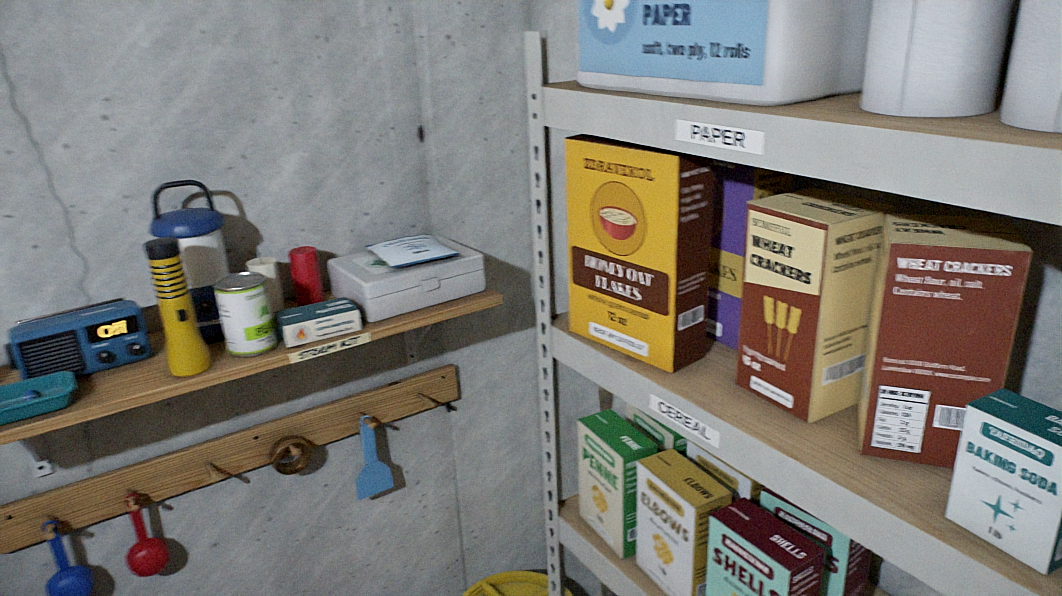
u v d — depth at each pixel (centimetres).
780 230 83.0
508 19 147.0
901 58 65.6
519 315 169.5
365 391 152.0
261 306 114.2
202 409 135.8
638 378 98.8
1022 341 85.1
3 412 98.0
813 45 75.0
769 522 95.3
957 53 63.6
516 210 160.9
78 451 126.3
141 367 113.6
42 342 106.3
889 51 66.6
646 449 111.7
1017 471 62.8
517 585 176.4
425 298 130.1
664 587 109.9
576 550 124.5
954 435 75.4
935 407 75.0
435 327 158.1
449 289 132.5
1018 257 67.6
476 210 155.4
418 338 149.5
